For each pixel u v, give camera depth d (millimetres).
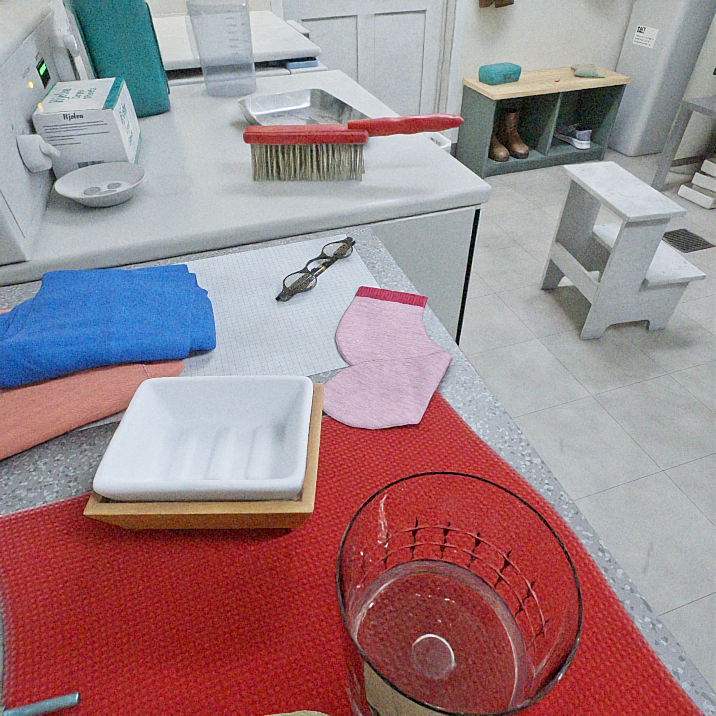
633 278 1649
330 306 461
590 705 228
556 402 1584
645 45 2803
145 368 369
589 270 2025
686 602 1125
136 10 795
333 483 318
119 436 287
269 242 553
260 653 246
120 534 295
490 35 2720
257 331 436
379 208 612
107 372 362
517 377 1671
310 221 593
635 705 227
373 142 770
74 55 1060
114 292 416
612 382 1645
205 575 276
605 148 3016
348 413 358
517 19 2711
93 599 267
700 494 1329
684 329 1841
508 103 2984
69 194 608
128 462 285
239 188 651
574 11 2780
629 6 2860
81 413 346
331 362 404
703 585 1152
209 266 517
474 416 359
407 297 466
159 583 273
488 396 373
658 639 248
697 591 1142
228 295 477
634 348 1768
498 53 2796
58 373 347
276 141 638
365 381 383
